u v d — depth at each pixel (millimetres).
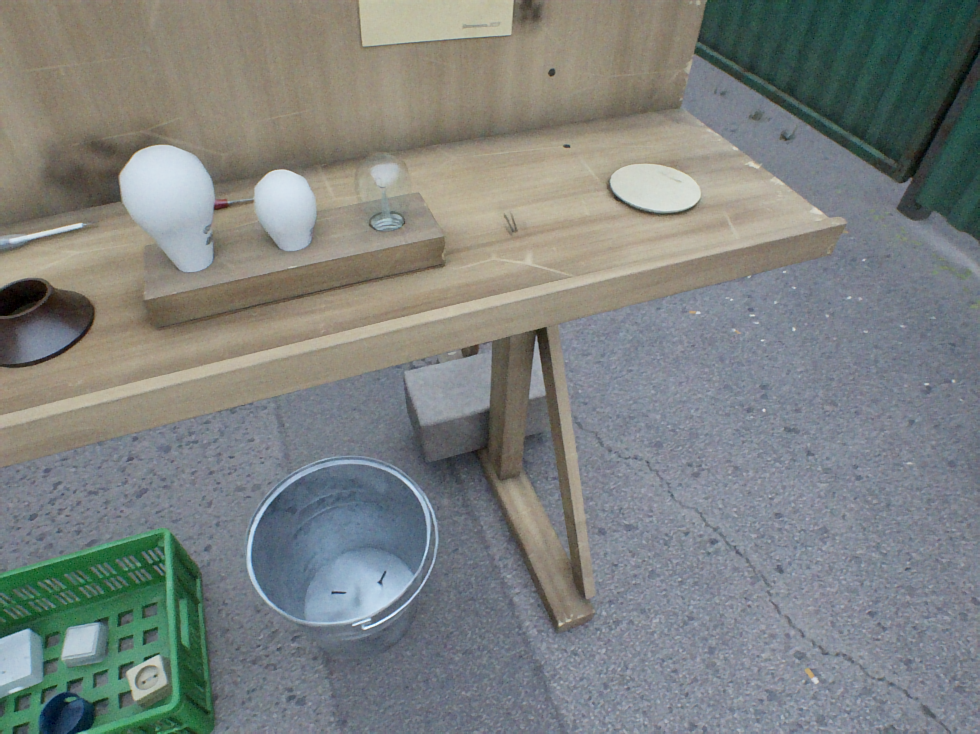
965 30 1662
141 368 417
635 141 658
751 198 583
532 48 608
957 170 1800
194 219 405
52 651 1000
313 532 1067
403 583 1113
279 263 451
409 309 463
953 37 1737
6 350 412
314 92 562
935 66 1814
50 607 1025
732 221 555
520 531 1144
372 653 1008
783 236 527
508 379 996
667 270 500
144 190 380
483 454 1263
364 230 482
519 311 470
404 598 898
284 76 542
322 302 467
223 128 554
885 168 2031
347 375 451
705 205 572
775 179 610
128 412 400
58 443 396
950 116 1780
